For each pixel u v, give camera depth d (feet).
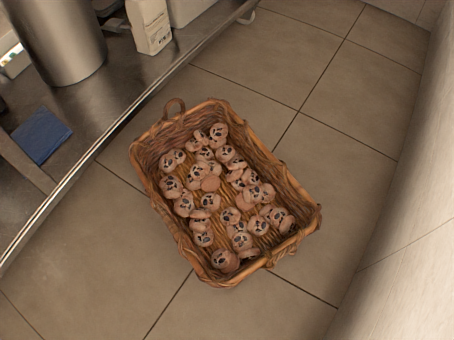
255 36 4.050
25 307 2.294
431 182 1.770
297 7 4.464
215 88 3.546
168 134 2.911
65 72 2.659
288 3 4.521
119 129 2.668
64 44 2.415
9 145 1.669
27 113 2.671
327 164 3.029
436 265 1.180
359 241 2.627
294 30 4.135
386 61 3.847
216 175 2.790
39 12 2.042
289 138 3.187
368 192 2.868
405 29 4.294
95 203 2.831
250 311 2.352
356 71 3.718
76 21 2.357
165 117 2.762
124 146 3.156
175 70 2.990
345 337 1.765
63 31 2.314
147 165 2.836
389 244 2.014
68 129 2.509
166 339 2.232
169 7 2.956
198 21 3.301
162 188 2.793
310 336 2.233
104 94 2.750
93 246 2.618
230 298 2.408
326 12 4.415
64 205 2.817
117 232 2.689
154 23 2.731
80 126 2.565
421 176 2.038
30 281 2.422
